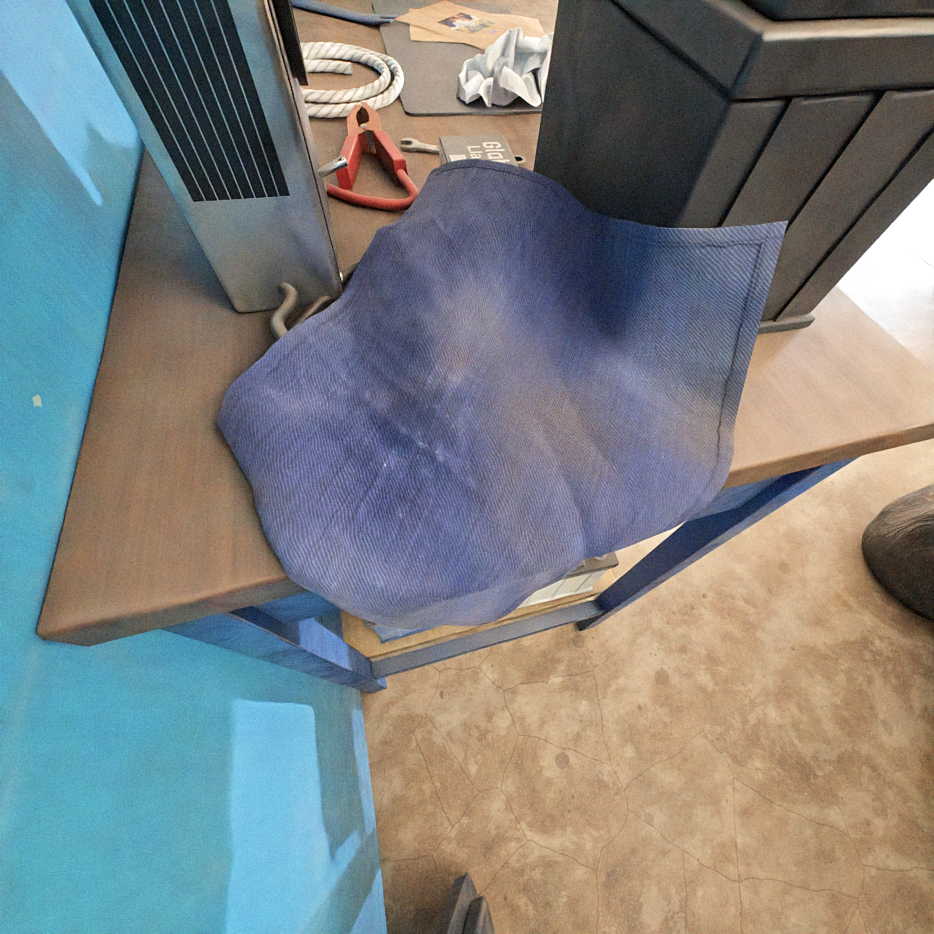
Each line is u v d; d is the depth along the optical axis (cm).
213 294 32.6
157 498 23.7
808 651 104.1
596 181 30.8
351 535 22.7
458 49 61.4
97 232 32.5
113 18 18.7
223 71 20.7
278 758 44.4
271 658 40.4
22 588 20.4
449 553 23.7
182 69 20.3
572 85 31.8
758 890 81.4
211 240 26.7
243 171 24.1
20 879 18.0
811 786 90.1
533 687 96.3
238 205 25.5
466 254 29.4
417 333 27.2
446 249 29.7
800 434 29.0
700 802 87.4
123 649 25.8
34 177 27.4
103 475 24.3
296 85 27.1
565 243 31.8
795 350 33.3
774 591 111.3
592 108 29.8
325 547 21.8
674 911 79.1
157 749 27.0
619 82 26.5
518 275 30.6
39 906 18.6
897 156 23.7
